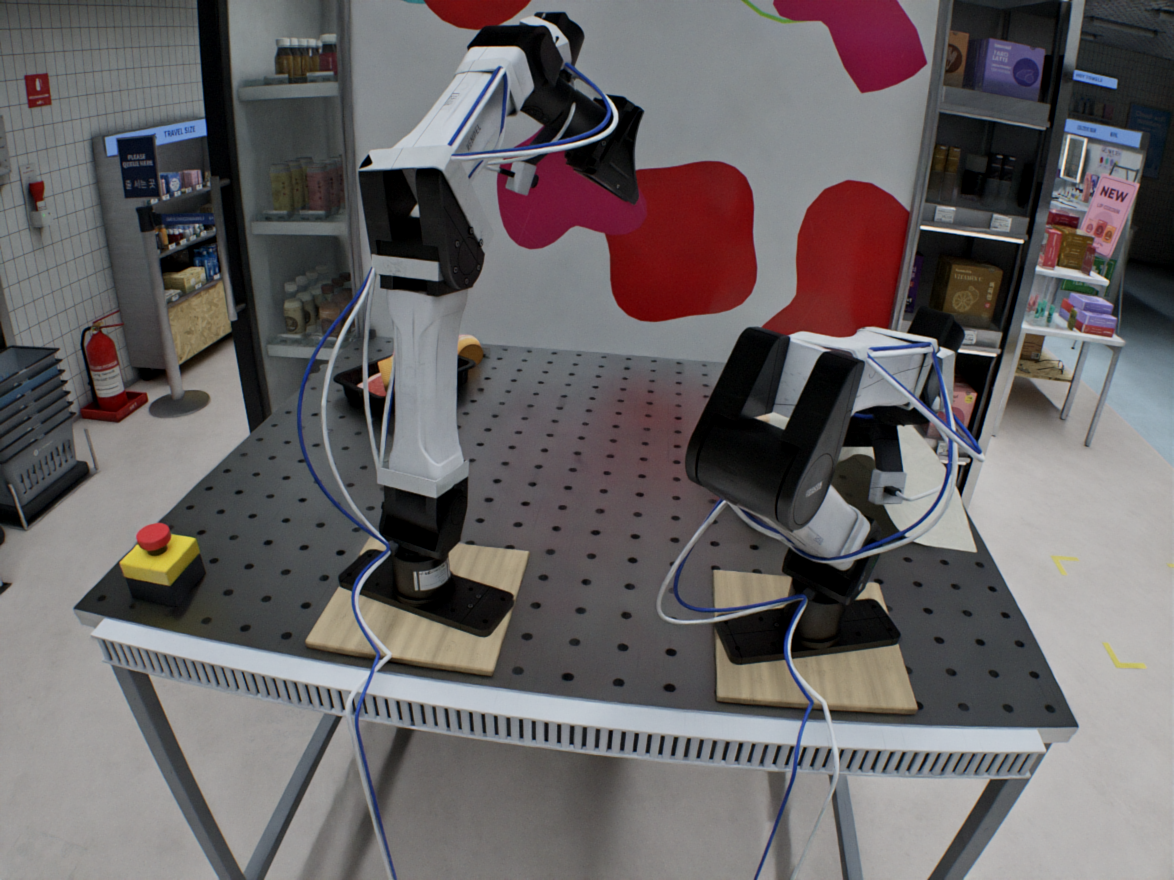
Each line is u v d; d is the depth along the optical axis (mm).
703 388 1381
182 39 3426
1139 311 5685
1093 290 4779
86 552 2261
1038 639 2041
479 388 1348
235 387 3495
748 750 669
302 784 1332
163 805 1459
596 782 1621
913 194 1289
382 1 1248
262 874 1158
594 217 1399
